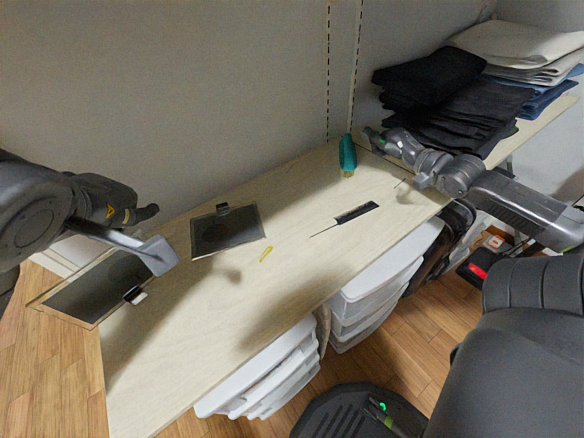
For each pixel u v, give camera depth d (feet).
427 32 2.582
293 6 1.646
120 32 1.233
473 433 0.333
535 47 2.240
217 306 1.450
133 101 1.430
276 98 1.975
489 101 2.116
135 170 1.658
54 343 3.949
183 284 1.575
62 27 1.114
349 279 1.504
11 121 1.190
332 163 2.325
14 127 1.208
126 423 1.108
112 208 0.805
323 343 2.805
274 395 2.594
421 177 1.451
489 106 2.057
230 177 2.162
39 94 1.193
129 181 1.676
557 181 3.402
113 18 1.191
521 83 2.430
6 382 3.618
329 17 1.804
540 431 0.316
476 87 2.294
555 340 0.452
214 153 1.933
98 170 1.529
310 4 1.704
